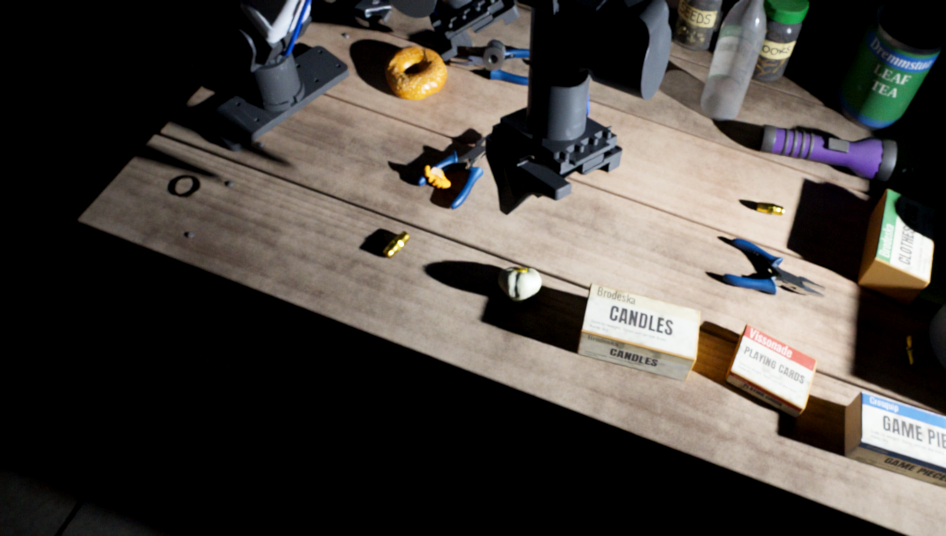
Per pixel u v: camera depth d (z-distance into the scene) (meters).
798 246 0.862
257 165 0.831
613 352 0.723
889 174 0.910
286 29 0.759
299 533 1.374
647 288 0.800
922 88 1.070
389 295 0.754
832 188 0.926
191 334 1.579
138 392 1.490
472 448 1.513
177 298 1.625
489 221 0.826
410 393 1.566
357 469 1.431
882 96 0.953
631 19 0.500
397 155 0.866
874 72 0.939
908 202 0.855
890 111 0.970
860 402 0.705
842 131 0.991
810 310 0.810
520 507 1.456
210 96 0.883
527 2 0.515
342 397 1.347
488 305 0.762
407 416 1.535
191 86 2.003
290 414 1.174
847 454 0.708
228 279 0.743
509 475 1.490
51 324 1.551
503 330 0.747
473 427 1.540
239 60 0.805
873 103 0.966
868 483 0.700
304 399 1.099
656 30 0.509
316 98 0.903
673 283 0.808
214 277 0.750
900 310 0.826
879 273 0.812
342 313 0.735
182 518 1.362
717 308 0.796
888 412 0.700
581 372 0.731
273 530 1.371
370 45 0.972
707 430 0.711
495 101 0.940
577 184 0.875
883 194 0.871
